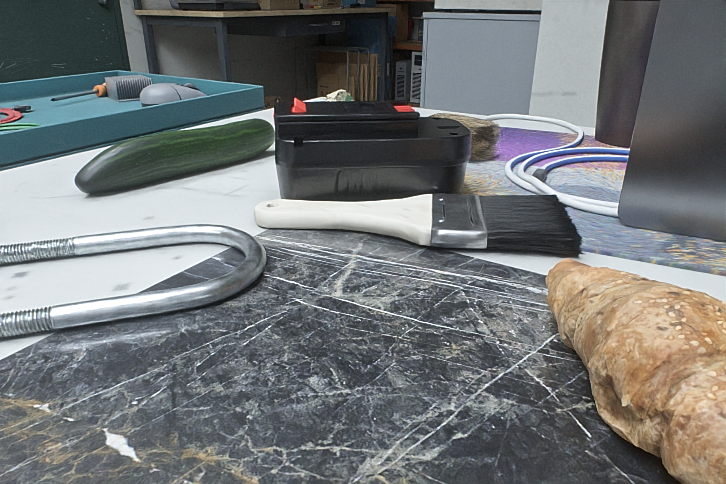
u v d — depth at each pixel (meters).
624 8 0.540
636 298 0.206
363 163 0.392
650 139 0.356
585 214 0.404
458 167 0.408
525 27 1.876
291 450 0.194
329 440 0.199
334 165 0.390
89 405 0.215
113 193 0.449
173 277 0.314
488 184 0.468
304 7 3.905
